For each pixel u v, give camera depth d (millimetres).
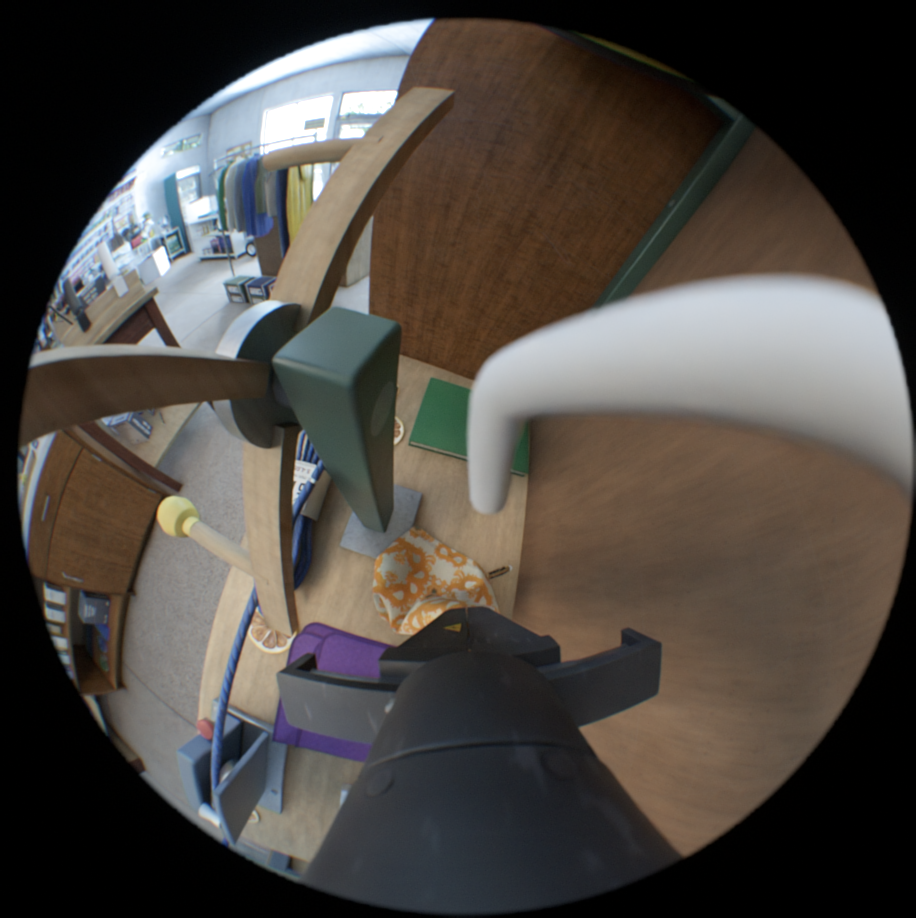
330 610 209
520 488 362
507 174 144
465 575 269
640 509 151
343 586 226
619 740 73
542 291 268
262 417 69
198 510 729
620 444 193
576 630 163
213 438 894
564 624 179
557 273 240
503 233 210
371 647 202
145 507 498
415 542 263
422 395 386
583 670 55
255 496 86
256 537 93
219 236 1393
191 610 531
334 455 91
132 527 415
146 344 836
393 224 212
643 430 168
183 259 1459
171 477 709
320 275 61
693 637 75
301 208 865
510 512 337
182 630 463
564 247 208
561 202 160
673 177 81
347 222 55
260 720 114
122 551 341
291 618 118
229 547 99
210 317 1200
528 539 306
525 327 325
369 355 57
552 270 239
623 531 160
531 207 175
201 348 1062
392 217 203
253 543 94
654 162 77
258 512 89
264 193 657
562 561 221
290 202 721
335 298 1729
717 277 93
